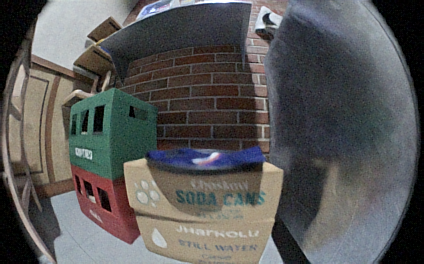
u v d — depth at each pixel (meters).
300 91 0.257
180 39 0.524
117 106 0.298
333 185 0.134
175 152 0.495
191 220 0.252
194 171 0.207
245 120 0.558
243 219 0.236
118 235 0.272
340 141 0.130
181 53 0.605
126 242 0.268
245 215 0.236
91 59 0.449
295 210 0.246
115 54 0.506
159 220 0.264
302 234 0.177
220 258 0.238
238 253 0.232
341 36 0.065
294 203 0.261
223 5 0.298
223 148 0.568
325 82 0.154
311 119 0.222
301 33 0.174
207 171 0.207
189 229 0.252
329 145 0.160
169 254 0.261
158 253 0.267
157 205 0.254
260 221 0.230
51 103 0.285
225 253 0.237
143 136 0.455
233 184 0.240
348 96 0.100
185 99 0.594
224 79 0.573
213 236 0.243
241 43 0.515
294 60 0.251
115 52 0.498
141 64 0.639
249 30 0.557
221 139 0.573
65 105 0.394
